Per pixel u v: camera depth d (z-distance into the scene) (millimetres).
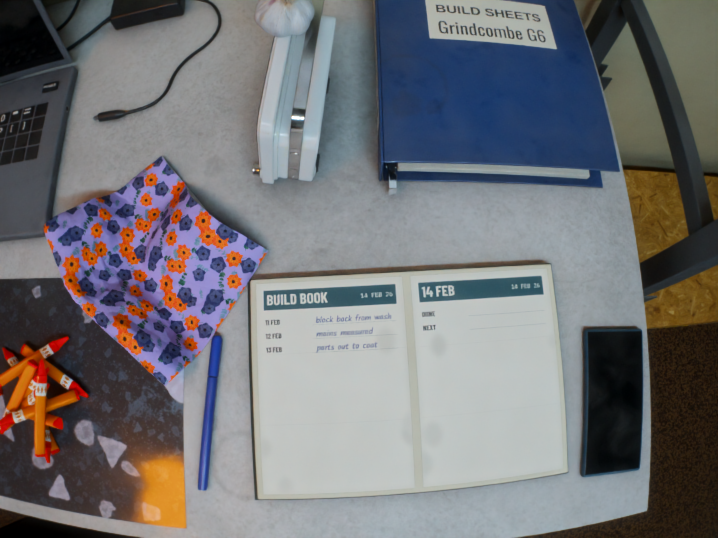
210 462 467
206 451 461
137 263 510
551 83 504
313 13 409
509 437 454
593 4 650
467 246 512
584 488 452
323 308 486
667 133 491
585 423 461
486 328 479
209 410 469
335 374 471
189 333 494
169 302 500
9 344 495
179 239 487
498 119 493
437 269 506
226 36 579
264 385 470
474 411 461
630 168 1233
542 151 485
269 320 484
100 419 476
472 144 487
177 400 481
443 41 517
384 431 458
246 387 484
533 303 483
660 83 488
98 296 455
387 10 528
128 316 458
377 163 535
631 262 505
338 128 545
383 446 455
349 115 549
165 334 475
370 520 452
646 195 1115
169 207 516
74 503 455
